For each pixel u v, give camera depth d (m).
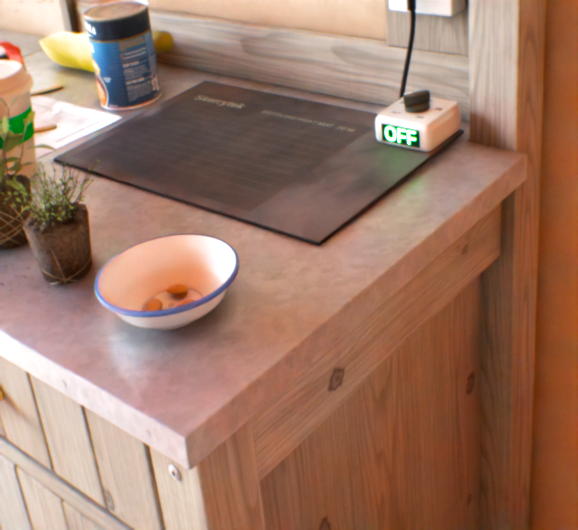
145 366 0.688
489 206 0.893
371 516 0.963
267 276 0.783
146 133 1.097
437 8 0.958
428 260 0.821
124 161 1.032
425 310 0.902
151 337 0.722
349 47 1.101
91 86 1.304
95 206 0.948
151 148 1.055
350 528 0.933
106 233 0.891
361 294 0.745
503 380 1.081
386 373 0.921
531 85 0.937
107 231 0.894
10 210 0.865
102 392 0.669
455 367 1.043
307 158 0.974
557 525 1.223
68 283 0.813
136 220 0.908
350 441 0.895
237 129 1.071
